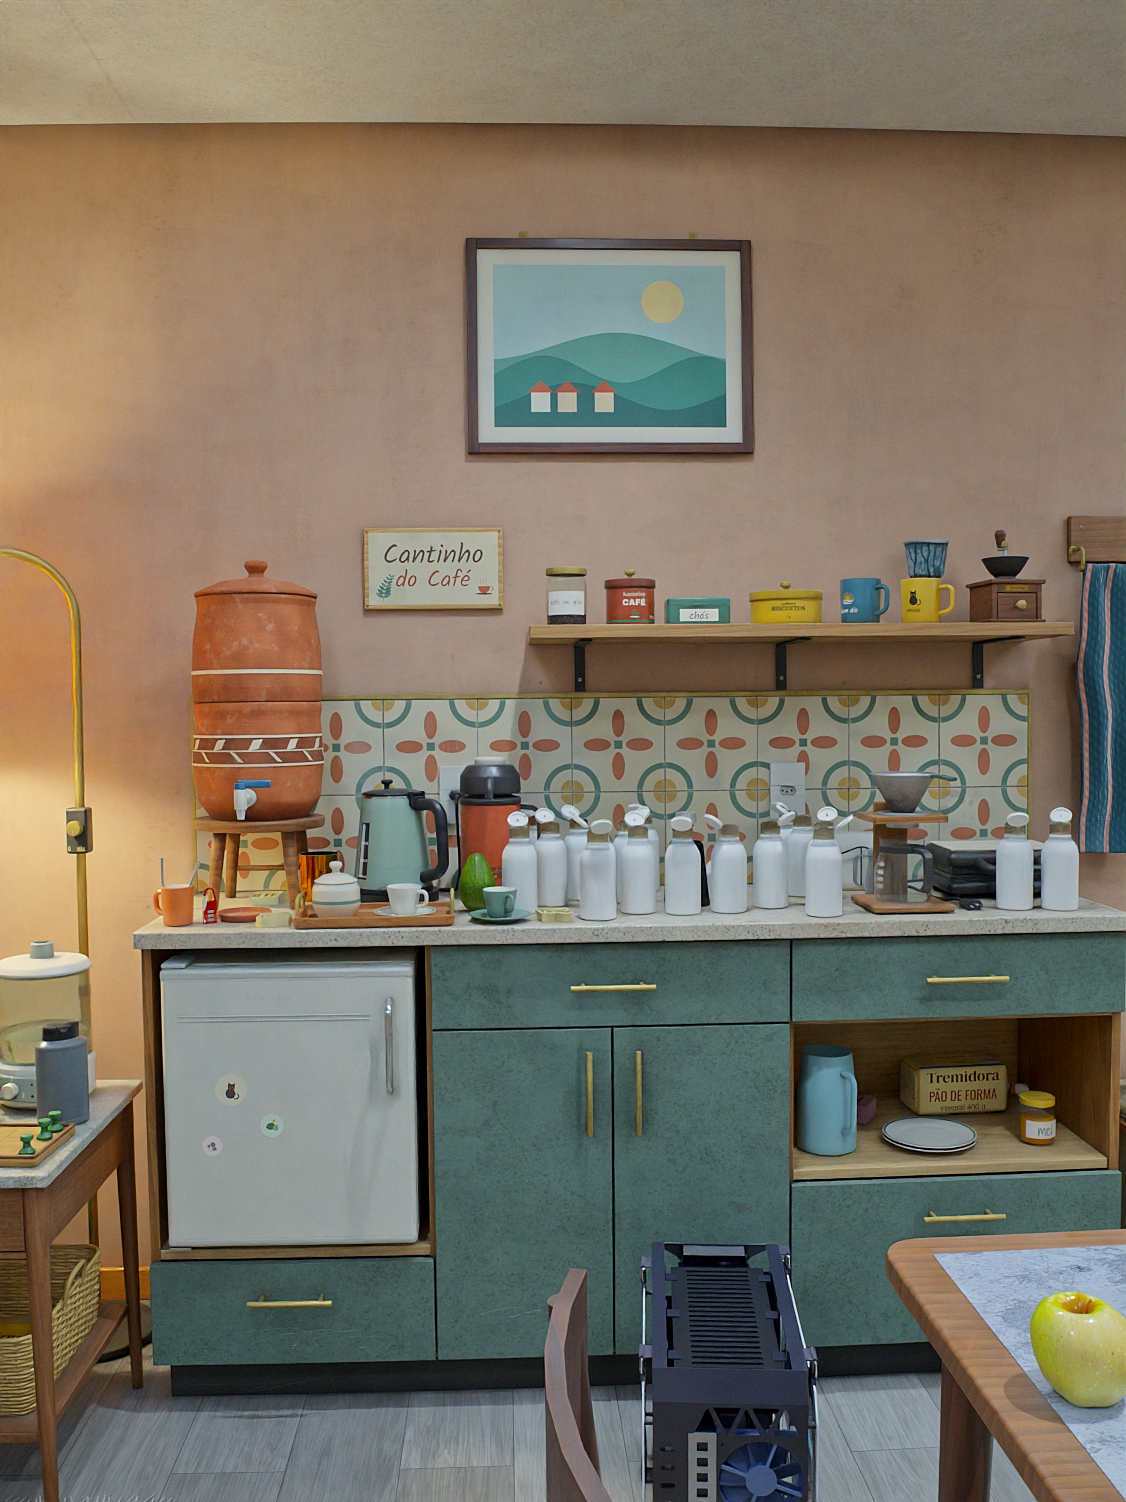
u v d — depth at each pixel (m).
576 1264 2.221
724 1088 2.221
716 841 2.664
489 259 2.598
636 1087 2.181
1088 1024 2.362
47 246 2.570
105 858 2.619
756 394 2.645
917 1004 2.231
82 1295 2.116
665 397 2.624
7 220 2.564
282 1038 2.173
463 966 2.193
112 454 2.591
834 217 2.639
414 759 2.630
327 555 2.617
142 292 2.582
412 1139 2.191
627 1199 2.221
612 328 2.614
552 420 2.615
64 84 2.365
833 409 2.653
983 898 2.436
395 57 2.296
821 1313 2.244
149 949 2.187
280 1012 2.171
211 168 2.579
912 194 2.644
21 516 2.587
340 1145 2.184
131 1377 2.327
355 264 2.599
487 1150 2.207
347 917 2.176
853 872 2.475
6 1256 1.828
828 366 2.649
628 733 2.648
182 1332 2.194
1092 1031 2.345
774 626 2.412
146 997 2.190
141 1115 2.640
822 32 2.218
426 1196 2.453
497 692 2.643
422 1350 2.214
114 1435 2.134
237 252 2.587
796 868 2.481
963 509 2.672
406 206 2.599
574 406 2.616
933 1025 2.687
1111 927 2.226
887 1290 2.247
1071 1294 0.915
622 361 2.617
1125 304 2.673
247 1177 2.179
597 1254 2.222
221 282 2.588
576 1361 0.974
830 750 2.668
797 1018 2.223
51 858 2.614
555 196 2.612
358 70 2.342
